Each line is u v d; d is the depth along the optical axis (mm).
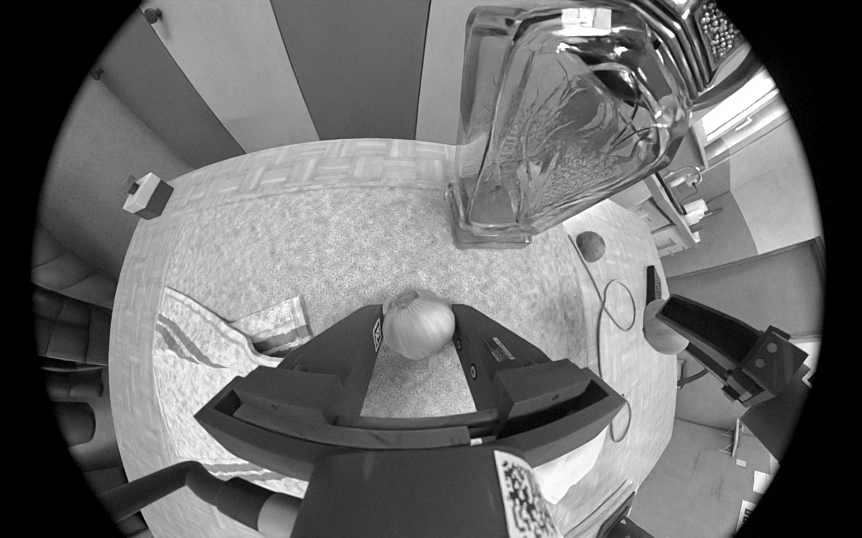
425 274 157
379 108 297
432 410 127
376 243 156
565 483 96
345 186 167
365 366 69
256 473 71
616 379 172
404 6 101
